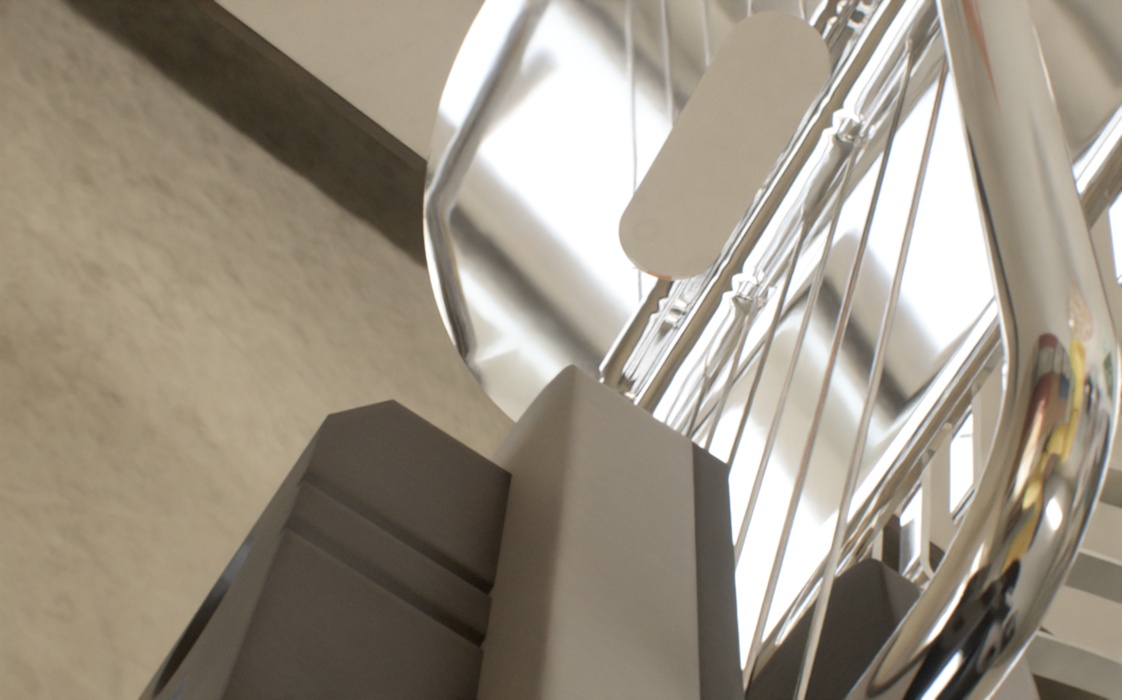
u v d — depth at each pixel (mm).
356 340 430
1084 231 72
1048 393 66
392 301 444
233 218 424
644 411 95
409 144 406
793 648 100
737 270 170
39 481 359
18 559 348
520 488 90
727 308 171
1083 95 171
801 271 181
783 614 193
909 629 66
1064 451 65
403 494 86
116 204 404
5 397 363
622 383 188
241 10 390
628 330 185
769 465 188
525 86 177
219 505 383
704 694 75
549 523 81
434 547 83
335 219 445
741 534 120
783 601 193
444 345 448
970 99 80
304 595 74
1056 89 171
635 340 186
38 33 413
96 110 413
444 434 93
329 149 455
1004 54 81
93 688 345
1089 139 172
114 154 410
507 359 188
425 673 75
